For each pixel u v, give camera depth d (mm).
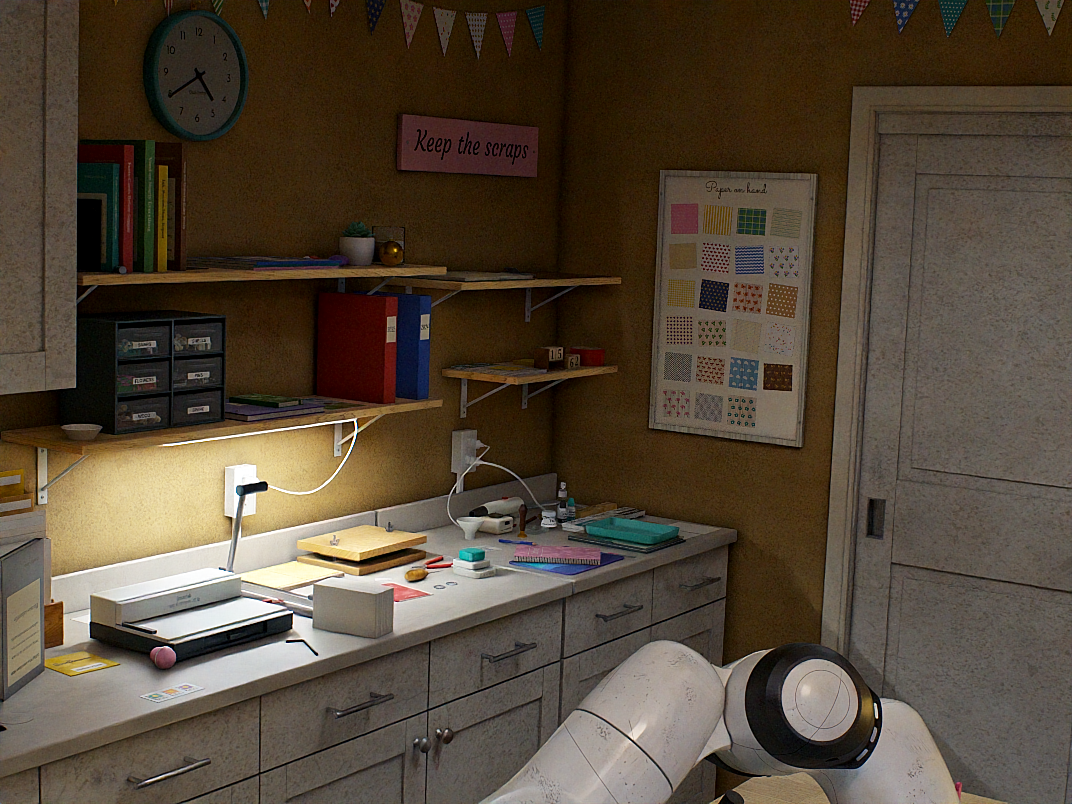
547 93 4575
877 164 4129
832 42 4159
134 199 3140
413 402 3820
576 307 4682
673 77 4437
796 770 1371
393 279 4047
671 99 4446
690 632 4299
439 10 4138
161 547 3538
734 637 4467
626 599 4003
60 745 2540
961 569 4091
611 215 4588
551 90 4590
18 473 3078
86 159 3150
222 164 3574
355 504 4065
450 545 4083
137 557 3483
